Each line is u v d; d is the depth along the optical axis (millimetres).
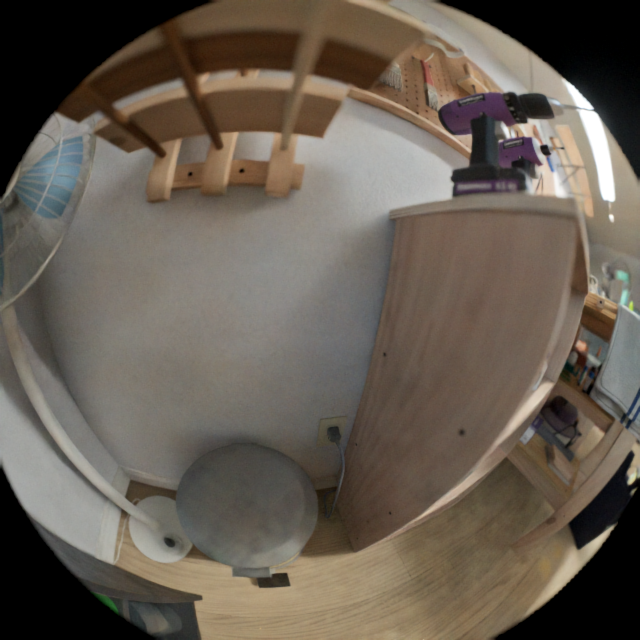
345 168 252
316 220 279
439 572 232
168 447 371
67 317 179
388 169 265
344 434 493
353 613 145
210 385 339
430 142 249
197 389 334
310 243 291
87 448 229
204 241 246
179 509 188
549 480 233
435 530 397
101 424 286
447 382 199
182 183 184
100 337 230
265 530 199
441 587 172
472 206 144
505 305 130
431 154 262
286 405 402
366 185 271
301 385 391
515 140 121
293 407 409
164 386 312
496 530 301
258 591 197
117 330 242
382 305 368
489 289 146
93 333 221
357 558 339
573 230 52
